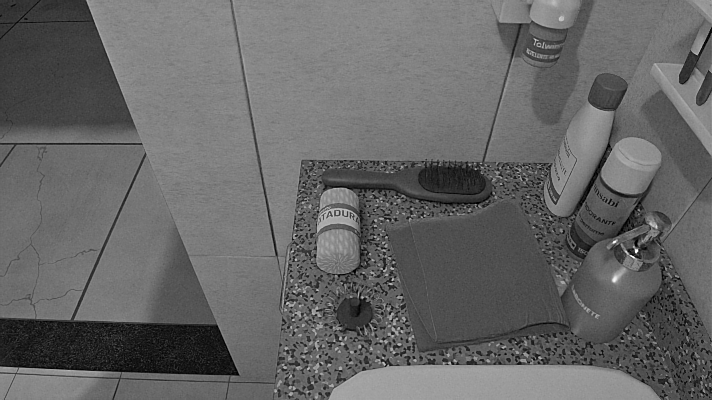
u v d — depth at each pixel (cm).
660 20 52.9
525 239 55.1
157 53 57.3
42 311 142.9
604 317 46.3
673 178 50.9
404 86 60.7
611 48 56.2
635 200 49.0
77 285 149.6
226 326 108.1
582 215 54.2
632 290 43.0
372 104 62.8
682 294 47.4
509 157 69.4
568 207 60.7
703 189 46.5
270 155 69.5
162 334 138.5
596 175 64.3
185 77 59.8
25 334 137.3
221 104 62.9
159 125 65.5
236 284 95.0
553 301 50.5
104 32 55.2
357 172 65.4
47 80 230.1
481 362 48.8
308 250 58.5
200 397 126.1
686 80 44.6
